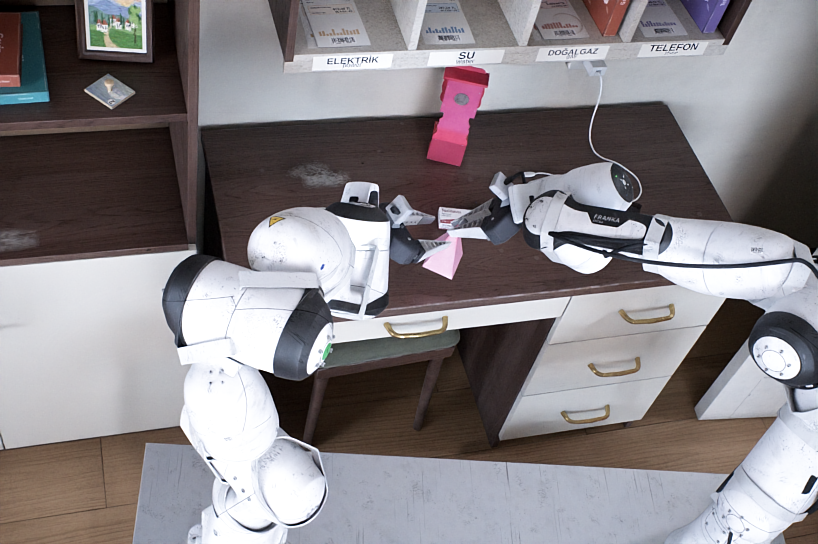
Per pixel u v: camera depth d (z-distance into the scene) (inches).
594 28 78.05
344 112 89.44
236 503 59.42
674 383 115.27
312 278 48.60
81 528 93.96
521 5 74.09
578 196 65.58
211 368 48.52
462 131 85.08
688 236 57.79
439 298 78.94
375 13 74.83
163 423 97.63
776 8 92.25
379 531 71.35
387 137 88.98
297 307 47.14
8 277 75.32
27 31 69.03
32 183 78.40
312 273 48.76
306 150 86.42
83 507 95.22
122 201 78.74
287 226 49.20
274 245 48.98
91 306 80.49
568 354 92.27
